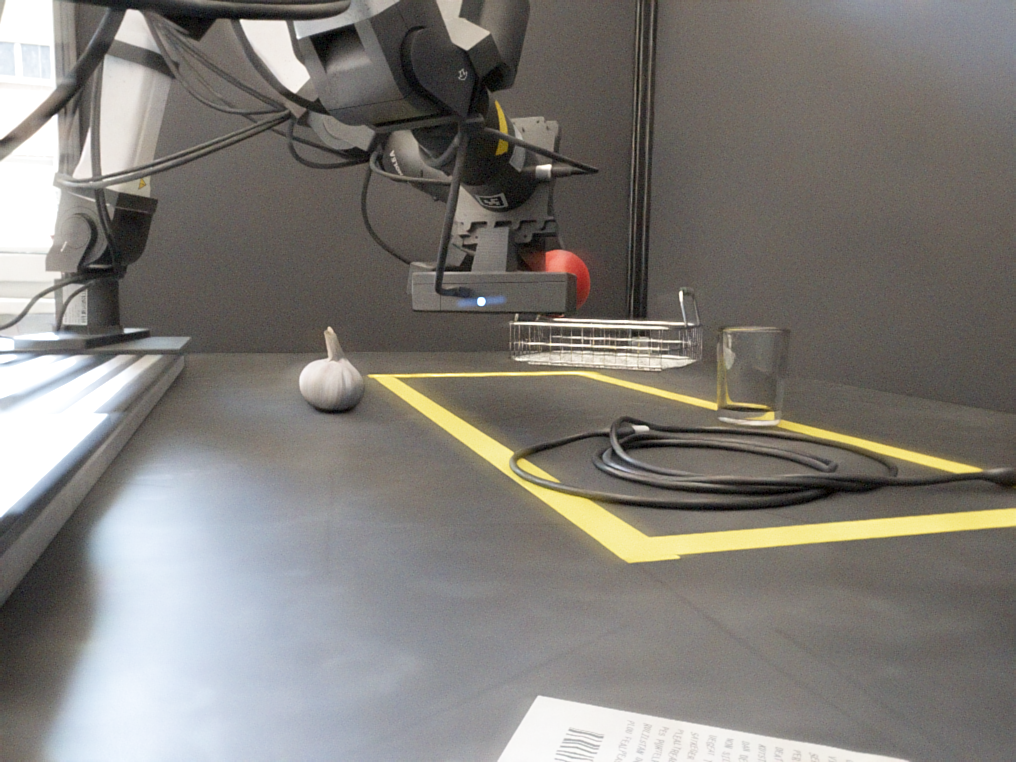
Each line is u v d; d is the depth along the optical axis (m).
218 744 0.200
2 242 1.856
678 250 1.394
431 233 1.404
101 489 0.443
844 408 0.808
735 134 1.226
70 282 0.837
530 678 0.236
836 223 1.020
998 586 0.318
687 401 0.838
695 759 0.196
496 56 0.501
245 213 1.311
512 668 0.242
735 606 0.293
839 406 0.822
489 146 0.539
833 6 1.018
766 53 1.150
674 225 1.405
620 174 1.494
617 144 1.485
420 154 0.556
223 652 0.249
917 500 0.449
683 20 1.364
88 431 0.358
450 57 0.482
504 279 0.597
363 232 1.370
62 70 1.187
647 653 0.254
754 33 1.176
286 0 0.311
